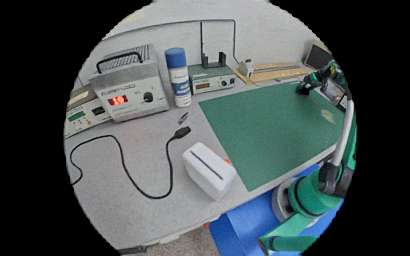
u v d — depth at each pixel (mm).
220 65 576
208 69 556
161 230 254
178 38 519
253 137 411
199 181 276
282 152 376
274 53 757
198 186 316
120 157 362
